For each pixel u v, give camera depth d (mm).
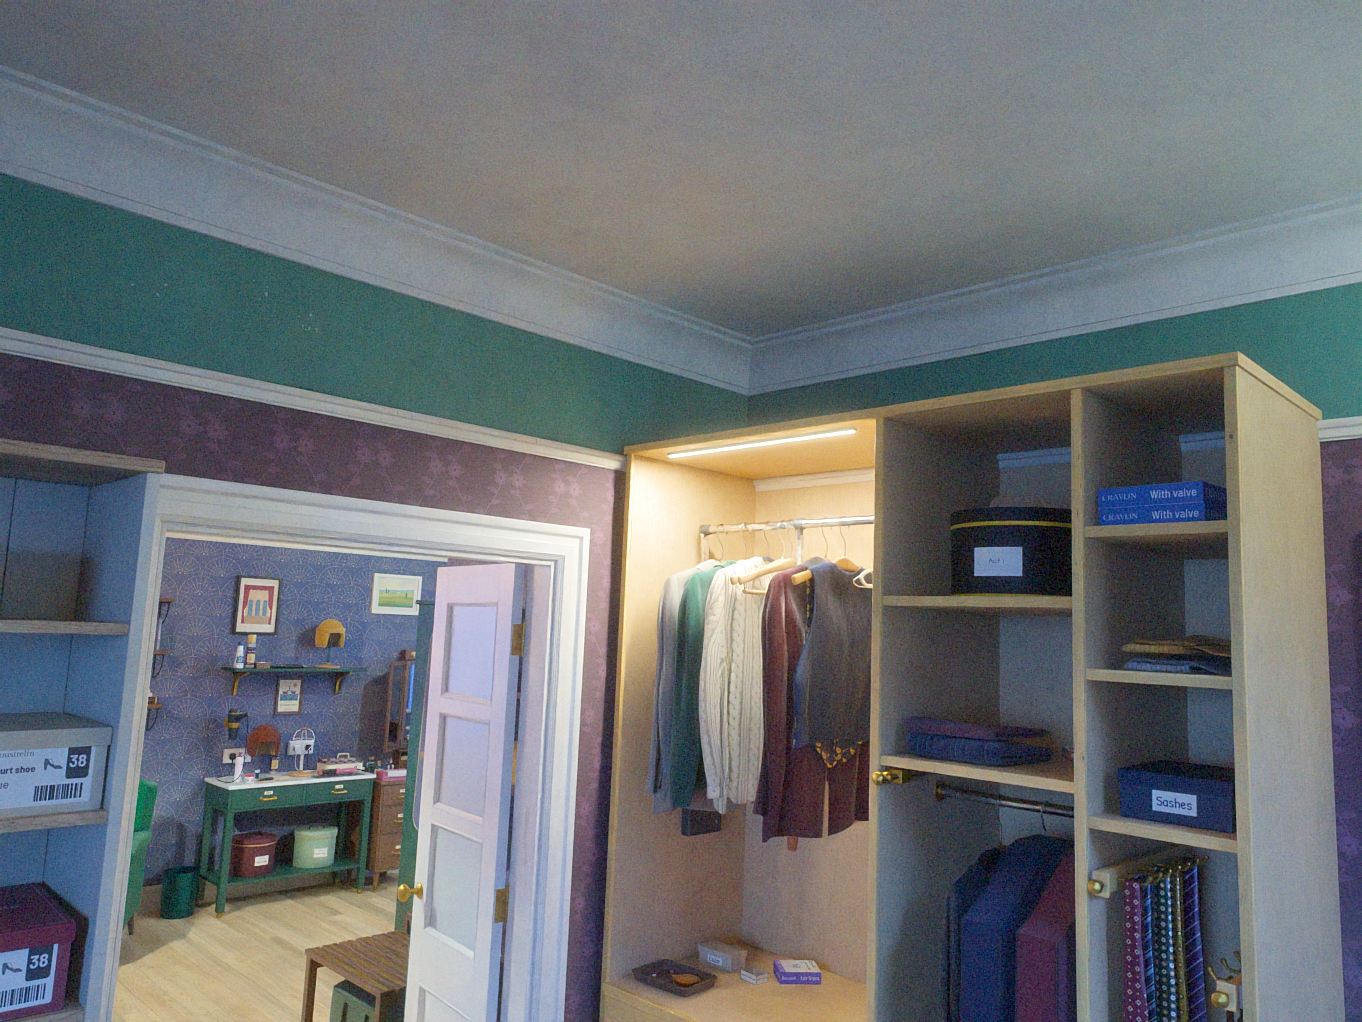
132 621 1689
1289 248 2239
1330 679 2132
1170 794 1859
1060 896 1990
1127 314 2508
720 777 2655
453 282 2579
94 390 2000
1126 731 2055
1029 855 2123
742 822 3199
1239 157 1951
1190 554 2221
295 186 2205
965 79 1717
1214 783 1808
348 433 2379
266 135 2021
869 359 3055
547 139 1986
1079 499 1971
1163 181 2061
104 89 1872
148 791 5713
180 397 2115
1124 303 2513
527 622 2854
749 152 2005
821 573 2591
